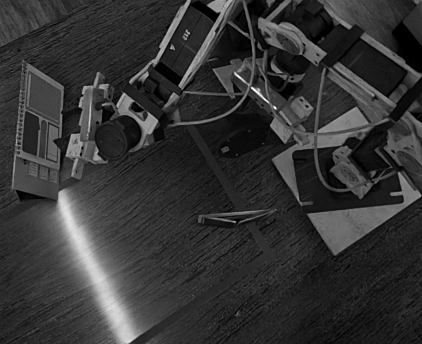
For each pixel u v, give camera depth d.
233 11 0.808
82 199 1.110
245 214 1.017
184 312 1.036
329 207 1.090
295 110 0.907
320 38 0.785
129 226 1.092
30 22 2.154
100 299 1.042
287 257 1.076
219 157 1.147
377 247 1.085
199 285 1.054
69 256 1.070
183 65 0.876
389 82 0.724
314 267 1.069
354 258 1.077
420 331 1.031
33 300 1.039
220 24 0.836
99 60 1.223
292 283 1.058
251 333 1.025
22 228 1.087
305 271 1.067
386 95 0.715
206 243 1.083
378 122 0.700
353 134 0.993
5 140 1.153
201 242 1.083
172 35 0.870
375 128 0.929
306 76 1.217
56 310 1.034
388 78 0.726
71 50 1.231
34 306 1.036
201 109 1.185
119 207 1.106
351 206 1.092
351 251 1.082
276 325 1.030
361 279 1.063
